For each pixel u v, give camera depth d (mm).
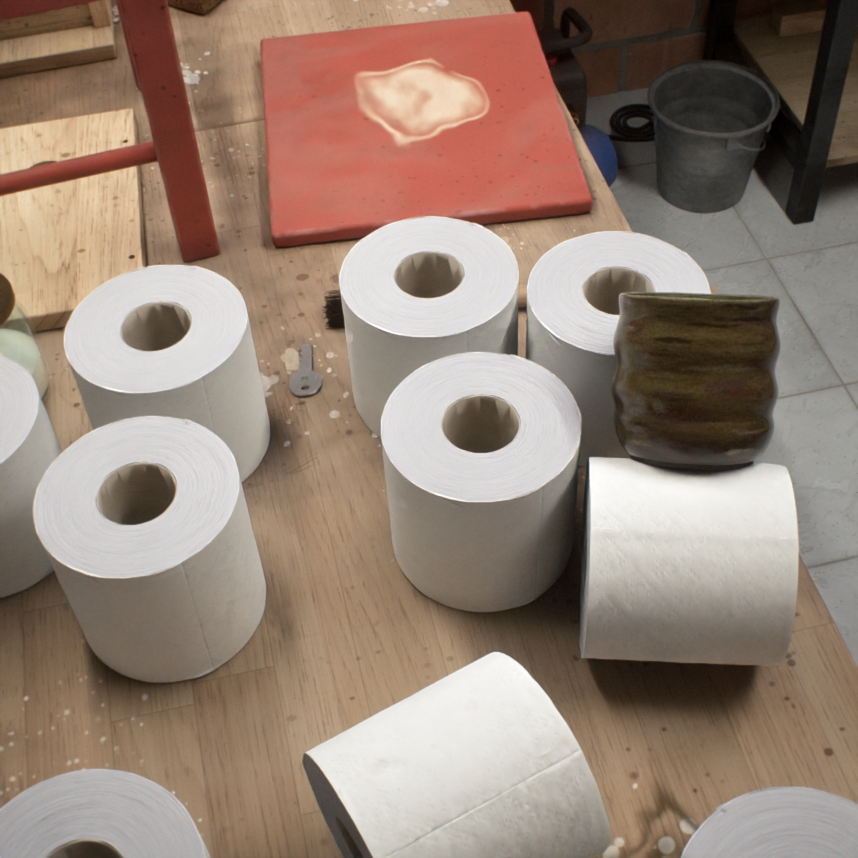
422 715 556
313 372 830
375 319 720
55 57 1076
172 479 654
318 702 674
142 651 659
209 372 697
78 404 823
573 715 664
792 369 2050
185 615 643
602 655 644
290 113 1003
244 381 731
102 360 706
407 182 939
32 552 713
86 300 740
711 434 620
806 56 2394
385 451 655
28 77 1078
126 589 616
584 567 685
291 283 892
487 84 1019
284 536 747
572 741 544
